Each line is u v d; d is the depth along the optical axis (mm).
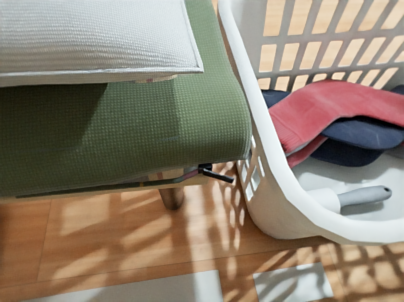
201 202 466
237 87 206
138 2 131
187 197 469
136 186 246
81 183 190
